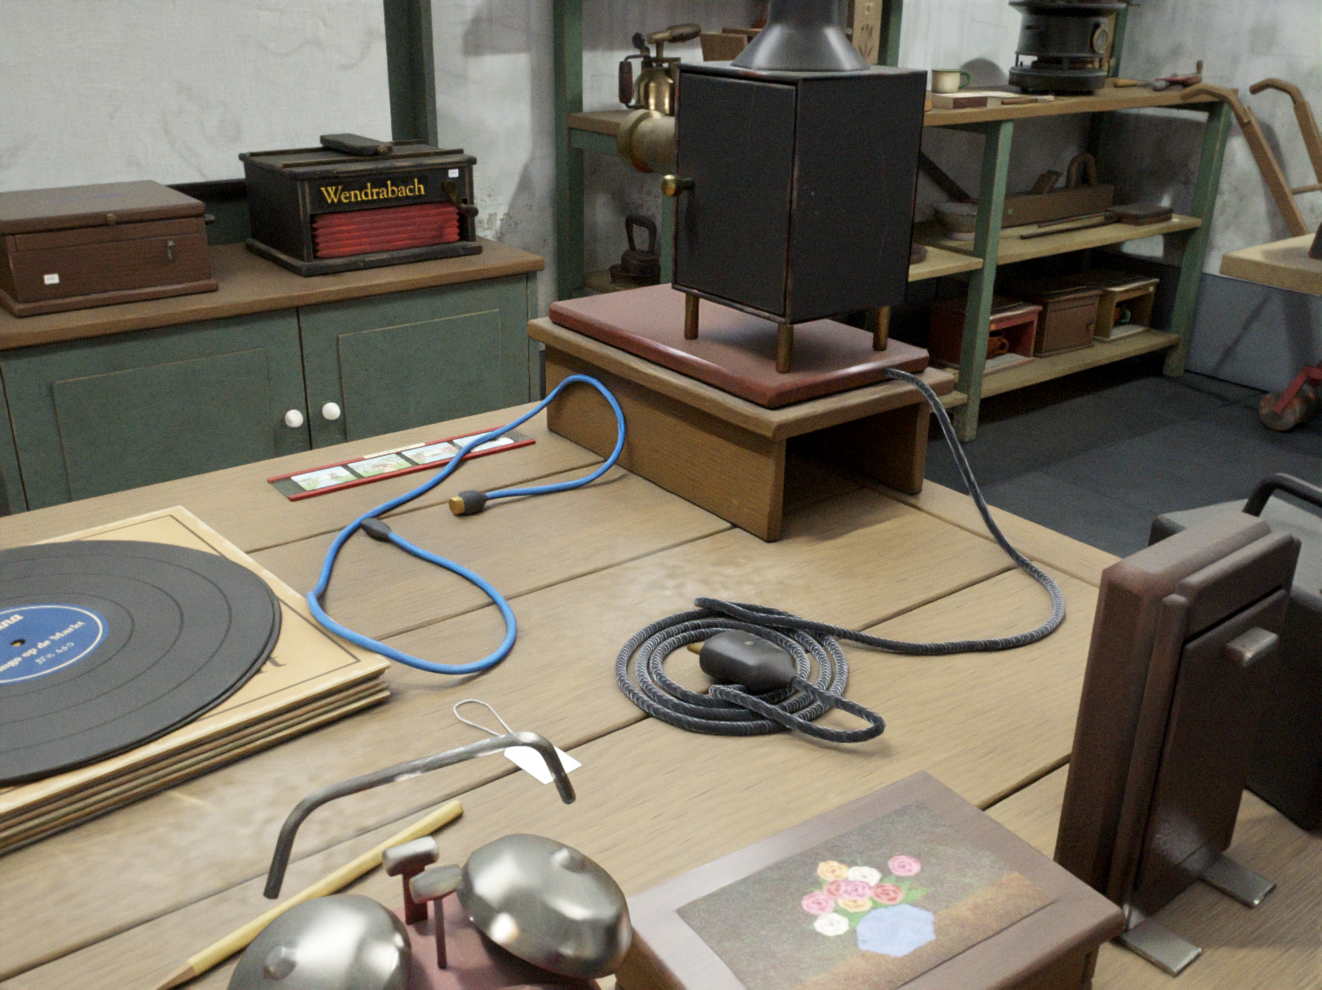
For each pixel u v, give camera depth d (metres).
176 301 1.910
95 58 2.057
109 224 1.822
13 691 0.597
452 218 2.211
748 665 0.638
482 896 0.316
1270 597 0.478
